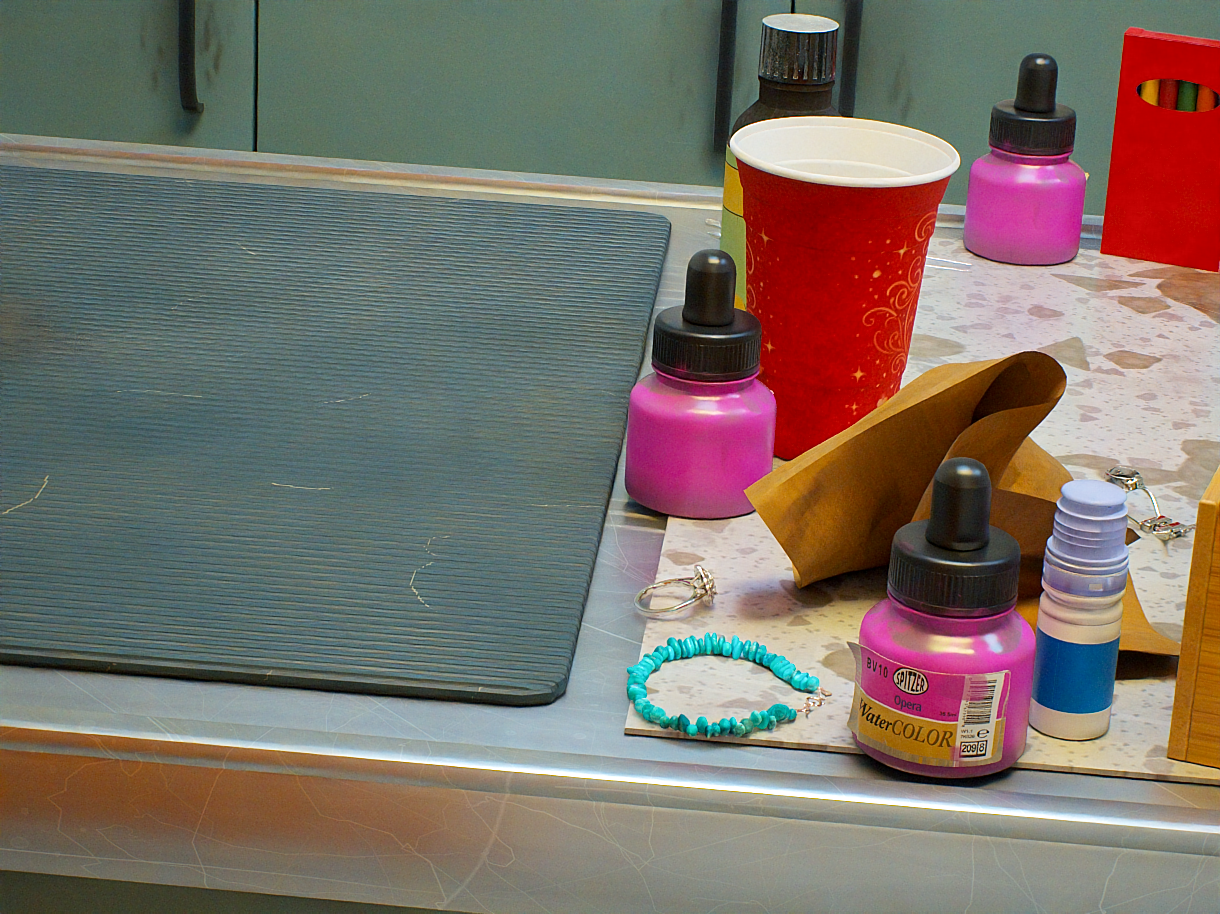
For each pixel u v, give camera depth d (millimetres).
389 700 925
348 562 1004
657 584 998
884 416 967
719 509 1061
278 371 1168
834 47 1183
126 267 1275
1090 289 1327
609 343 1218
